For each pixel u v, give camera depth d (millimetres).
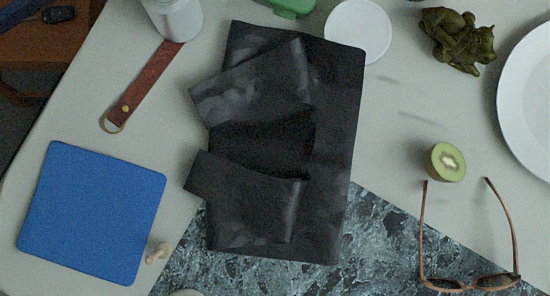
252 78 884
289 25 902
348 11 866
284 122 881
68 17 1185
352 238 890
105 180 886
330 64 872
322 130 891
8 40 1195
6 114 1644
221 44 902
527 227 891
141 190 884
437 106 898
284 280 889
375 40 864
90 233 884
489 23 901
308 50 879
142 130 898
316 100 894
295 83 876
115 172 887
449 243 889
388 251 889
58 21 1187
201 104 877
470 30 835
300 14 855
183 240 891
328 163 887
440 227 892
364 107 898
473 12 902
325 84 894
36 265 893
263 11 903
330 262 886
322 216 882
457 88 898
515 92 885
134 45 903
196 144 897
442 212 893
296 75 874
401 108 898
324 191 883
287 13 854
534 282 889
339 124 888
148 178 885
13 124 1643
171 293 877
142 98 897
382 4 903
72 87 901
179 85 900
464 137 896
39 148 898
